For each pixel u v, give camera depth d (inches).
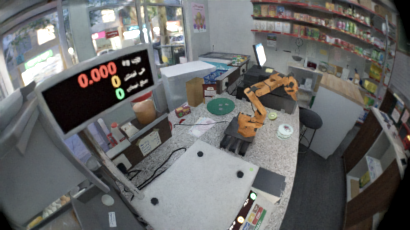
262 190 10.91
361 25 25.74
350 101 27.14
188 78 69.69
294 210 27.54
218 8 99.21
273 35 82.19
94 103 5.94
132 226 10.27
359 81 40.89
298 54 76.05
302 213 24.92
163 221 9.07
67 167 9.70
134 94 8.06
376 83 28.85
